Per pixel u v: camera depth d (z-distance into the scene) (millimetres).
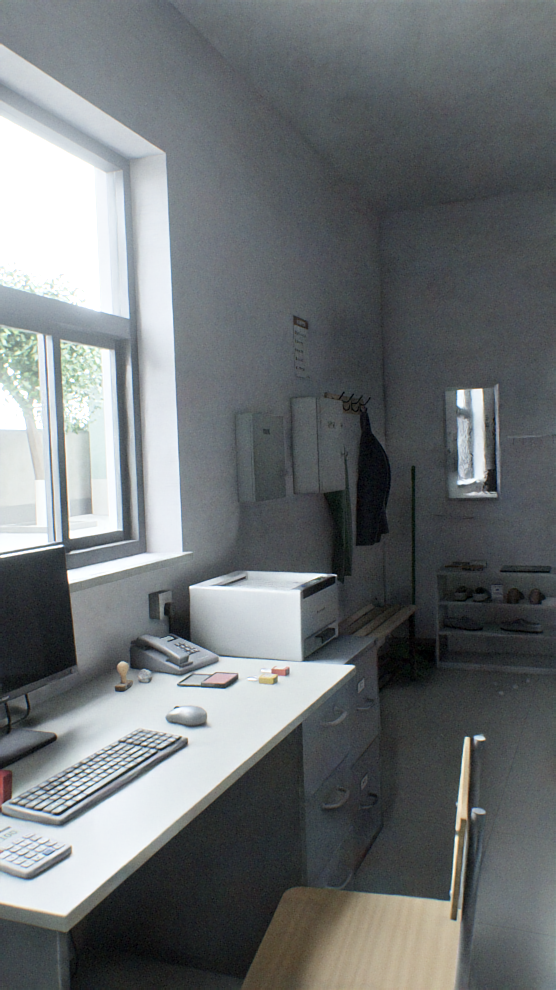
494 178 4888
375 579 5288
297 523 3989
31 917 1156
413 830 2982
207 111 3156
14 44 2128
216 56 3237
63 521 2529
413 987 1415
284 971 1472
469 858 1302
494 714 4262
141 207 2897
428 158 4517
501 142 4323
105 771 1603
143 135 2715
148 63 2753
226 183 3304
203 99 3126
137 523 2918
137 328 2931
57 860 1286
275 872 2105
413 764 3615
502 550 5327
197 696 2167
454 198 5244
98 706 2109
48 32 2259
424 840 2902
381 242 5513
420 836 2933
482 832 1298
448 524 5449
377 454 4862
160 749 1729
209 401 3131
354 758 2696
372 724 2903
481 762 1627
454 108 3874
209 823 2170
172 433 2901
